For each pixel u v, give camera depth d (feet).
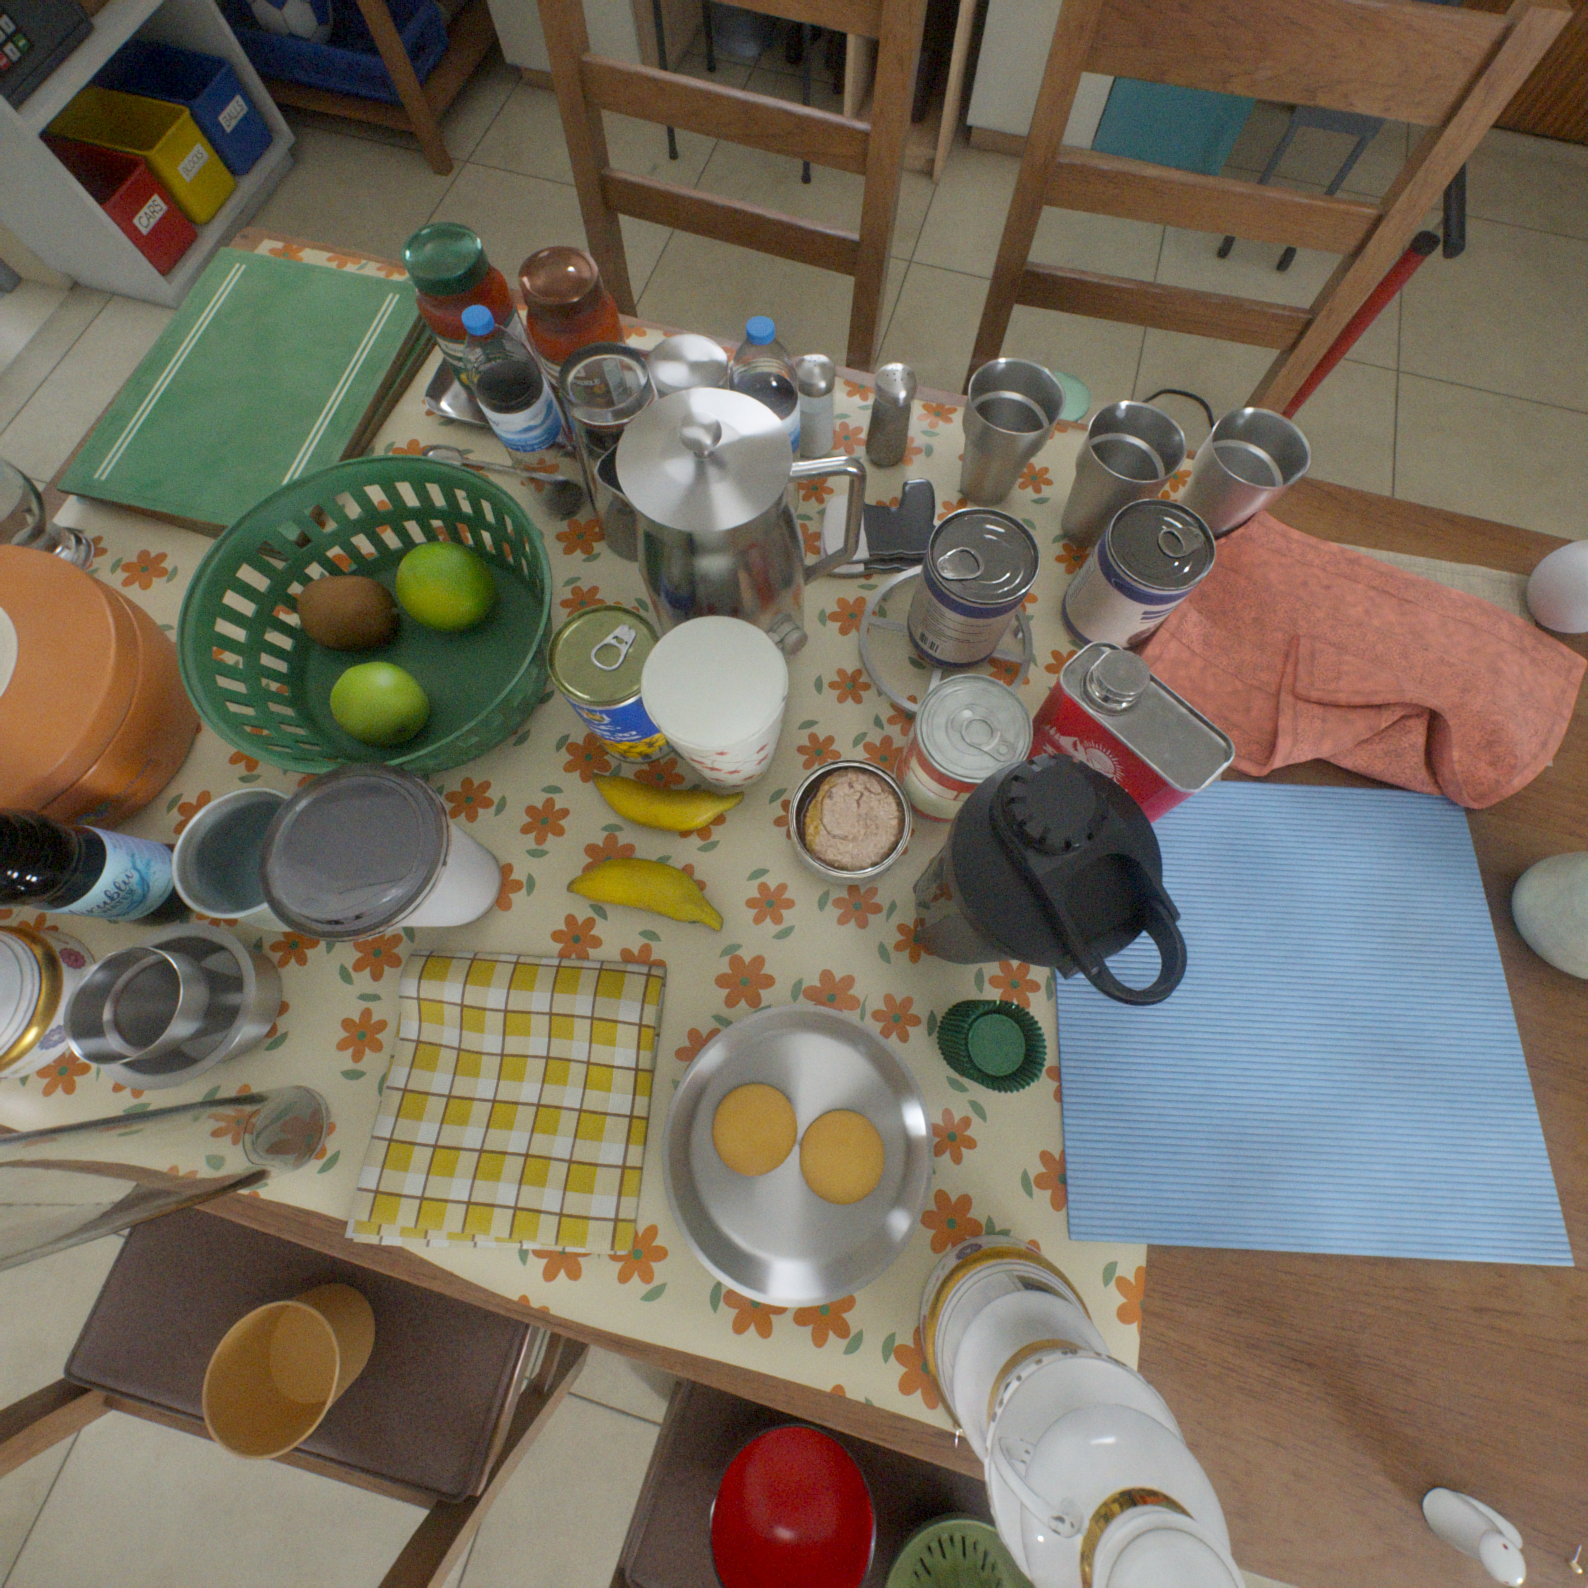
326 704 1.804
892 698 1.780
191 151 5.158
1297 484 2.079
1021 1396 0.999
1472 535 2.034
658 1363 1.398
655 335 2.209
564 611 1.907
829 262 2.999
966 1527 2.027
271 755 1.478
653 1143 1.515
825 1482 2.110
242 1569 3.170
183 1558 3.178
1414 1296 1.454
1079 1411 0.914
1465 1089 1.564
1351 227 2.526
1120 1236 1.466
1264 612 1.928
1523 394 5.395
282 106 6.160
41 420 5.088
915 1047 1.583
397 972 1.614
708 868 1.699
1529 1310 1.450
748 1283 1.392
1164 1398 1.394
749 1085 1.533
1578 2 5.547
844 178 6.001
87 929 1.631
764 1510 2.085
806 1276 1.422
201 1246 2.290
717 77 6.377
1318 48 2.158
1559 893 1.554
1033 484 2.059
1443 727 1.694
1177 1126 1.531
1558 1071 1.592
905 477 2.059
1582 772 1.815
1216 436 1.805
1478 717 1.798
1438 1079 1.569
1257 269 5.754
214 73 5.356
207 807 1.451
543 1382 2.862
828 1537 2.047
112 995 1.418
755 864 1.704
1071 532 1.967
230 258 2.172
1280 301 5.649
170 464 1.935
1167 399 5.322
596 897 1.606
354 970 1.613
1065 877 0.947
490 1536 3.220
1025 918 0.993
